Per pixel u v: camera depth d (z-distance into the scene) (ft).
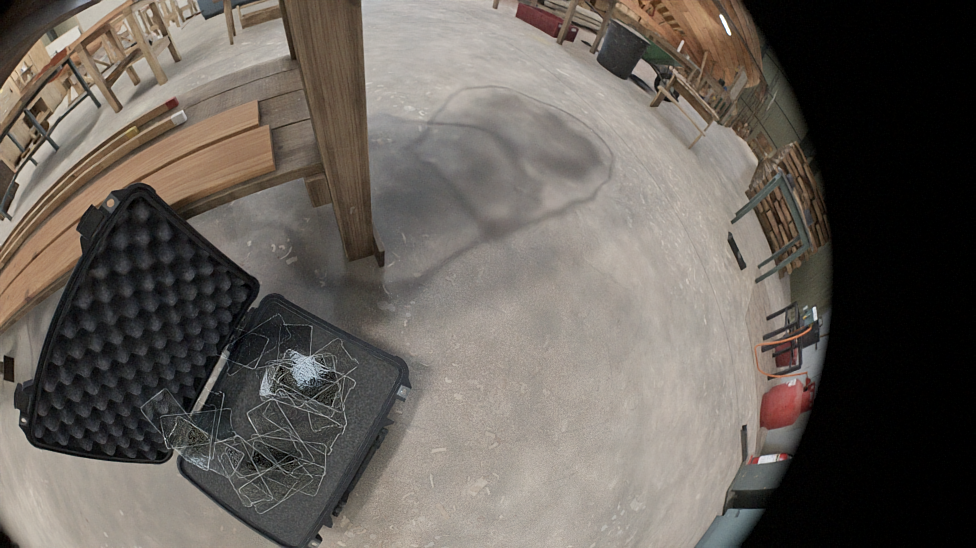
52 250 1.032
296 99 1.453
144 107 3.836
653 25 8.007
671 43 8.921
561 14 6.711
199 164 1.182
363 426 1.393
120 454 0.876
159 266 1.077
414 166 2.641
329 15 0.577
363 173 1.332
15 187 3.848
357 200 1.523
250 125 1.306
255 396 1.455
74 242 1.040
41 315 1.987
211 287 1.321
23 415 0.340
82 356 0.721
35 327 1.901
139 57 3.365
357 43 0.698
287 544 1.056
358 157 1.218
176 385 1.234
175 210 1.131
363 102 0.941
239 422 1.385
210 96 1.590
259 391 1.468
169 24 9.556
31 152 3.256
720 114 5.753
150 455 1.059
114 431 0.843
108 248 0.813
